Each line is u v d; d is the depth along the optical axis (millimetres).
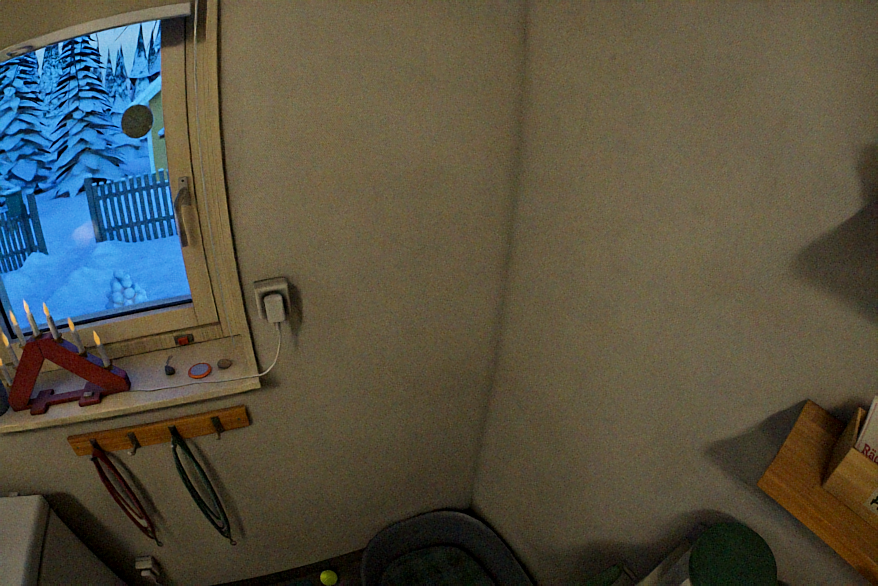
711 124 441
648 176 574
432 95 725
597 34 576
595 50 593
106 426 682
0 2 273
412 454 1159
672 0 417
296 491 1017
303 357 848
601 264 714
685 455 570
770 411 416
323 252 769
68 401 595
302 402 898
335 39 599
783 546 360
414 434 1121
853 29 186
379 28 621
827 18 213
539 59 728
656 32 469
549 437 946
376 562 1220
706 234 496
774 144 358
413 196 804
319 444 977
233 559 1038
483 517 1374
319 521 1121
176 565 943
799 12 247
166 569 932
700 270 518
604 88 605
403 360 979
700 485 537
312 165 686
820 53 247
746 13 320
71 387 642
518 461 1097
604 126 631
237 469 894
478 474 1355
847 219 282
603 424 765
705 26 388
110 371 626
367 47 629
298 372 859
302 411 908
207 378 734
